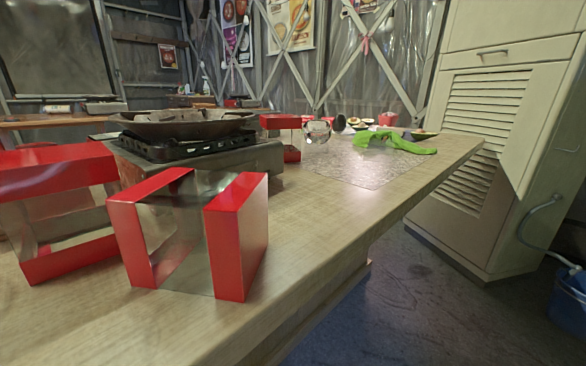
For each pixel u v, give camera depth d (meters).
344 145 0.894
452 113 1.275
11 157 0.245
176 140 0.411
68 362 0.177
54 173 0.232
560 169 0.995
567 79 0.838
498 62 1.040
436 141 0.989
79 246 0.263
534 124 0.938
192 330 0.202
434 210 1.432
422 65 2.909
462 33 1.181
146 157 0.379
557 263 1.409
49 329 0.201
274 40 2.647
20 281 0.251
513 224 1.054
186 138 0.409
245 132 0.503
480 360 0.894
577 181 1.057
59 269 0.256
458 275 1.308
